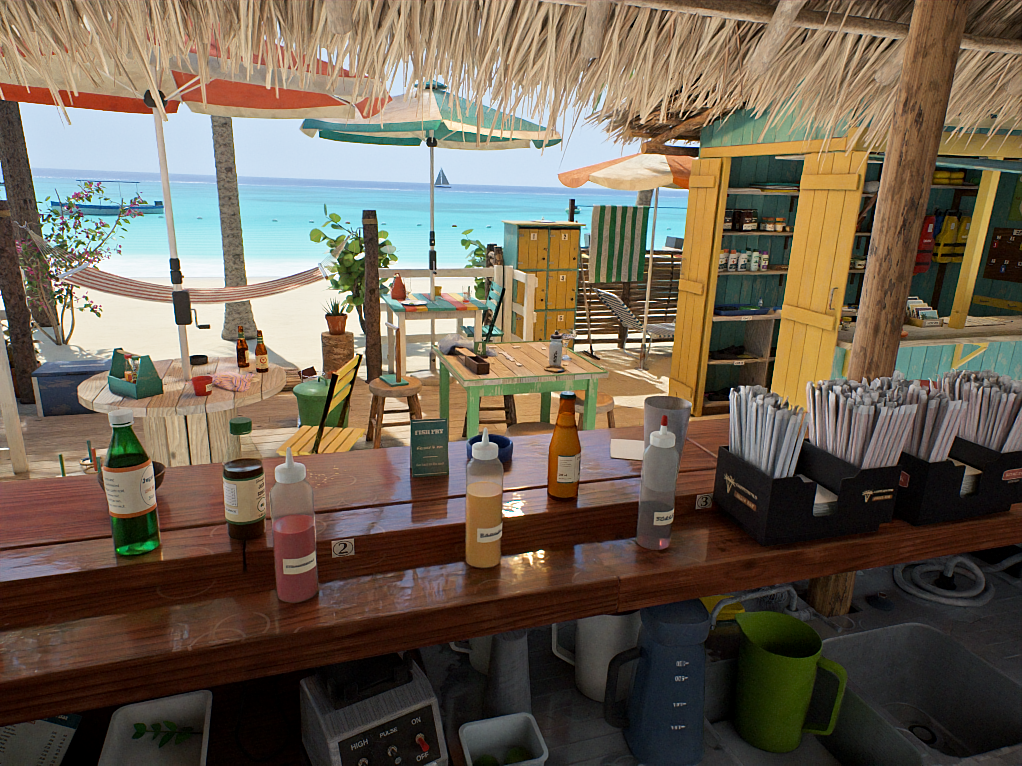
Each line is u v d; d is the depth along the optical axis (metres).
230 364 3.878
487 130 4.928
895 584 1.781
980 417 1.402
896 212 1.409
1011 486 1.389
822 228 4.054
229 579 1.098
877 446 1.241
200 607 1.025
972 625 1.625
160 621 0.992
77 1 1.680
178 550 1.101
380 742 1.031
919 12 1.325
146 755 1.186
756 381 5.720
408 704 1.069
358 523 1.204
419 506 1.274
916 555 1.326
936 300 6.337
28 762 1.218
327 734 1.007
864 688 1.626
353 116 4.024
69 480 1.340
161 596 1.050
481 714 1.298
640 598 1.142
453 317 5.862
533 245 6.631
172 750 1.196
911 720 1.615
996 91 2.699
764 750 1.395
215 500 1.274
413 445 1.393
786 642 1.459
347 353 6.204
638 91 2.279
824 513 1.282
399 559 1.169
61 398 5.076
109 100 3.901
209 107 4.162
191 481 1.350
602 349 7.739
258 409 5.371
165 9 1.816
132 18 1.736
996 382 1.407
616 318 7.739
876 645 1.604
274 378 3.635
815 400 1.353
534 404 5.710
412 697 1.080
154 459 3.516
